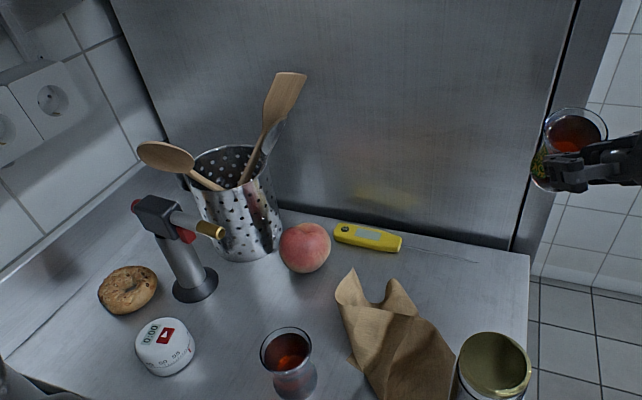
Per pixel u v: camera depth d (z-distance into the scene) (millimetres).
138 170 740
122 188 713
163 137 806
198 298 634
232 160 698
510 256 671
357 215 762
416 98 573
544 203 620
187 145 784
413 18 505
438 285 636
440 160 627
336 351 562
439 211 693
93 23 633
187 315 619
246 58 617
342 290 562
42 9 500
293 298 633
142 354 521
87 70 636
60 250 626
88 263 676
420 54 531
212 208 613
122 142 718
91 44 635
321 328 590
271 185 663
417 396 462
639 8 1056
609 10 439
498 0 463
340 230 714
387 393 501
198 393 528
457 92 548
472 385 376
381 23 521
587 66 480
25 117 521
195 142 771
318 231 640
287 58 596
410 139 619
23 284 584
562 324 1587
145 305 638
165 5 602
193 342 572
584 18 450
